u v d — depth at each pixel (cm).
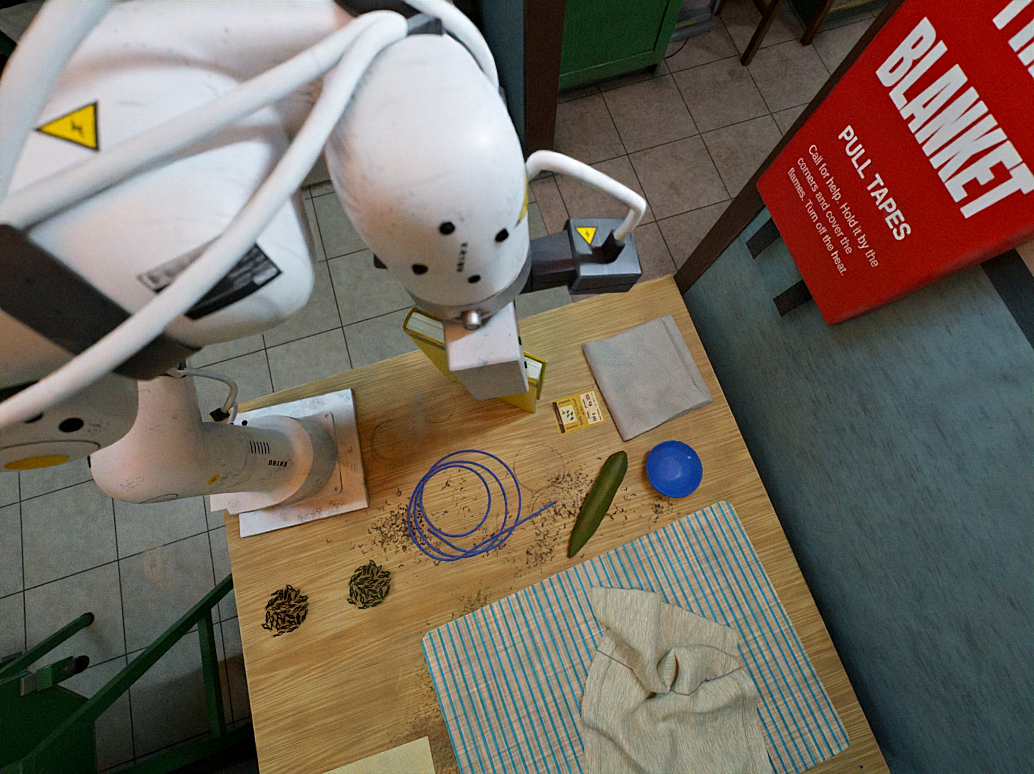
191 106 13.4
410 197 13.6
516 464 62.6
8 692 76.2
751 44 175.8
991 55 24.0
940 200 28.4
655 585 58.7
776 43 185.9
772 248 50.0
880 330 39.8
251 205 11.8
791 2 191.0
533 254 24.3
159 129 11.4
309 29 15.1
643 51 166.2
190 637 132.6
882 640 52.4
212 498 53.2
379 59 13.9
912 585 45.4
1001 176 25.1
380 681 56.2
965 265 28.8
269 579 59.0
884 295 34.3
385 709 55.5
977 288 31.3
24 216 10.8
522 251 19.9
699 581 58.9
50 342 13.1
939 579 42.0
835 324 44.5
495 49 158.3
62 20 9.4
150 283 12.5
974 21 24.3
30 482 143.0
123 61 12.9
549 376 65.7
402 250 15.6
